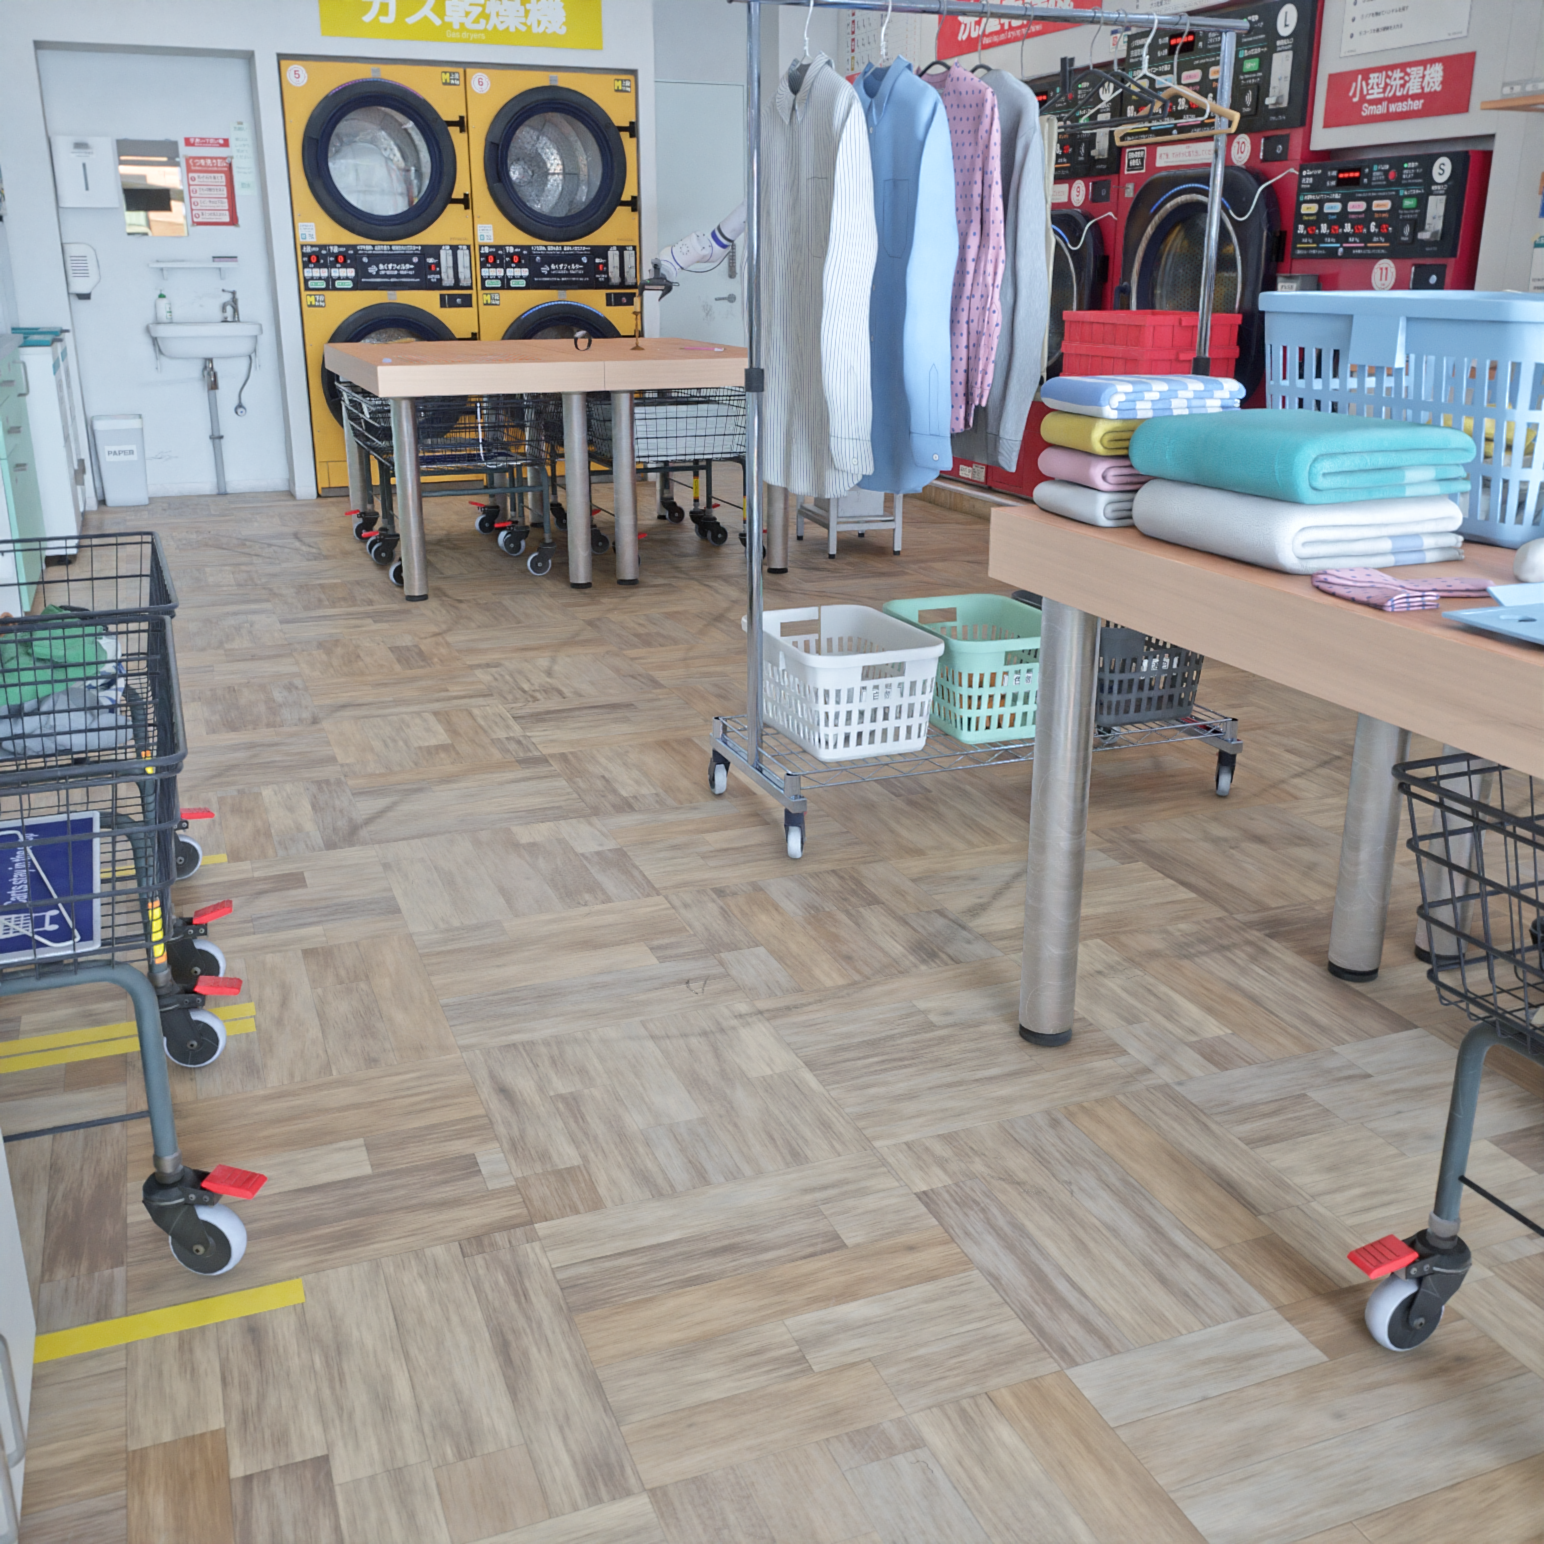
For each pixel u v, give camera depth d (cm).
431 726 383.8
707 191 845.3
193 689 416.8
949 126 280.0
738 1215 187.3
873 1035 230.8
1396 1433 152.5
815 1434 152.4
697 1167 197.2
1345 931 246.2
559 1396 157.4
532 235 748.8
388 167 735.8
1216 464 172.1
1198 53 534.8
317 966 253.3
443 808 326.4
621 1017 236.3
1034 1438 151.9
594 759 358.5
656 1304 171.3
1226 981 248.2
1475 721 136.4
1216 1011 238.3
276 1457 149.4
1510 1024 143.8
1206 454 173.5
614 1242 182.1
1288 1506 143.6
